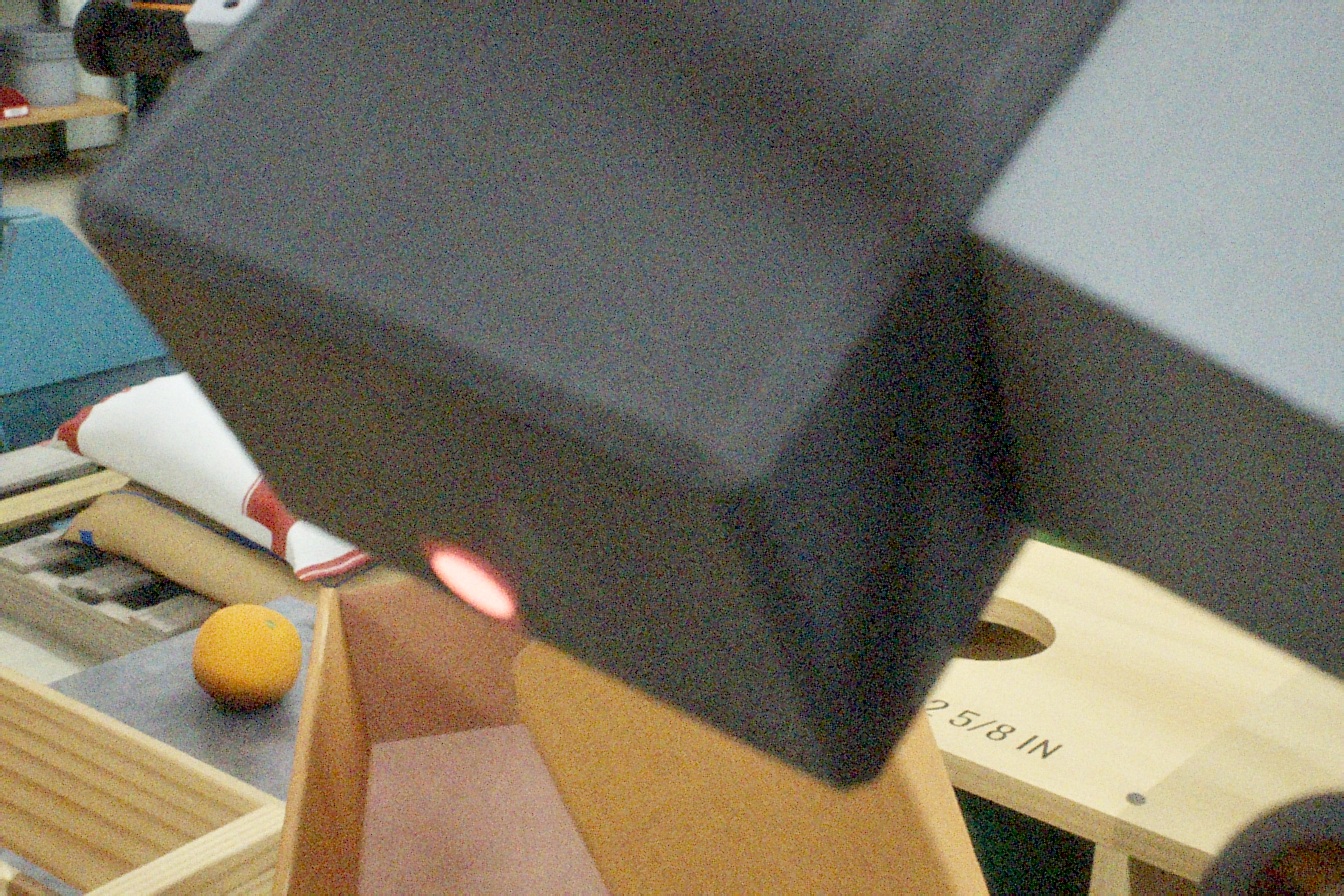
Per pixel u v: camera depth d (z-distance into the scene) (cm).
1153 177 9.4
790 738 10.4
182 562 307.3
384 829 59.9
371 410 10.2
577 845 58.1
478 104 10.1
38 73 624.6
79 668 307.1
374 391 9.9
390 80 10.4
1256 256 9.3
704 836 32.4
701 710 10.9
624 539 9.5
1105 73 9.6
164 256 10.3
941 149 9.1
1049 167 9.4
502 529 10.5
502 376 9.0
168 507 312.4
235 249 10.0
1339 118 9.6
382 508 11.5
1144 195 9.4
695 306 8.9
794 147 9.3
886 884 33.2
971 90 9.2
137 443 310.6
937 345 9.4
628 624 10.5
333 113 10.4
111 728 72.4
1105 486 10.4
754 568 8.9
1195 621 80.7
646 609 10.1
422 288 9.4
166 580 322.6
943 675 10.9
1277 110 9.6
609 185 9.5
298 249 9.8
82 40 32.9
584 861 57.4
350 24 10.8
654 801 32.0
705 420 8.5
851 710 10.0
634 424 8.6
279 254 9.8
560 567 10.4
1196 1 9.9
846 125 9.3
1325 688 75.2
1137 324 9.1
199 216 10.2
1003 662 76.2
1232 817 65.5
